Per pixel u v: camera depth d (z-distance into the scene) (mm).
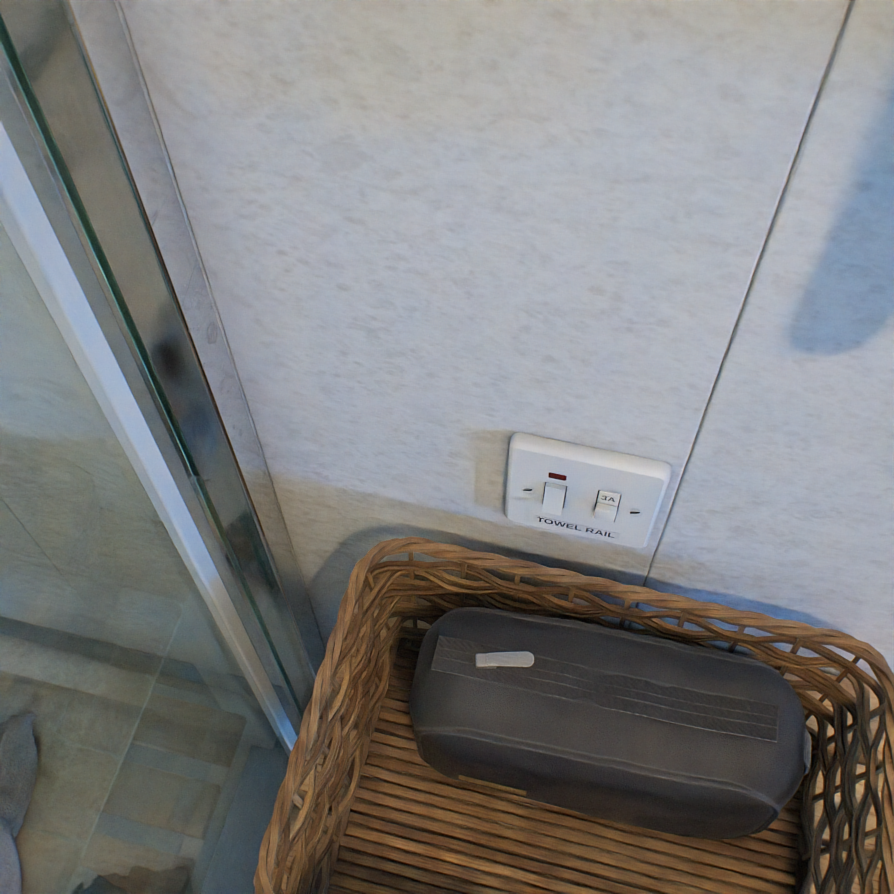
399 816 638
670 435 510
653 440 517
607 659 564
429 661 574
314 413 579
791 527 554
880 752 661
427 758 608
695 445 512
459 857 627
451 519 646
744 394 468
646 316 441
